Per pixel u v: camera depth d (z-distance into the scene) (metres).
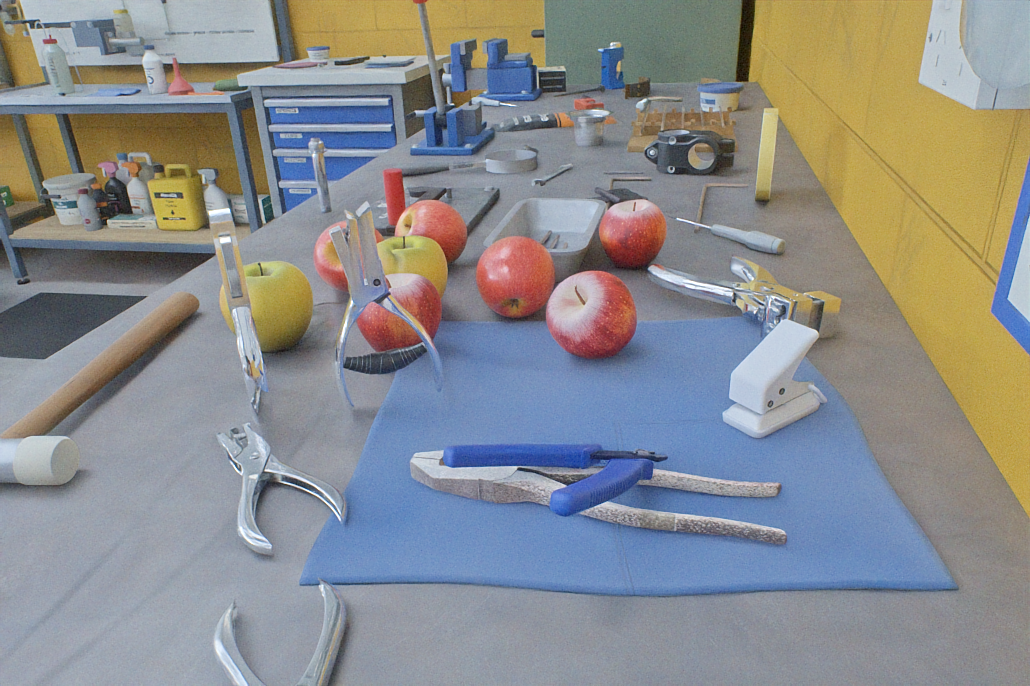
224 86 3.075
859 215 0.869
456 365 0.631
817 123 1.162
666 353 0.634
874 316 0.688
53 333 2.971
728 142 1.156
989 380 0.498
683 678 0.346
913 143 0.685
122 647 0.376
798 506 0.450
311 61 3.203
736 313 0.706
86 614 0.397
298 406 0.583
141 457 0.528
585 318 0.586
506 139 1.504
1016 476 0.454
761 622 0.373
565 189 1.137
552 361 0.631
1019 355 0.458
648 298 0.747
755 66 2.184
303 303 0.646
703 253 0.858
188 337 0.708
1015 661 0.347
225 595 0.405
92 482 0.504
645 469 0.450
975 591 0.386
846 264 0.808
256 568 0.423
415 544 0.433
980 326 0.517
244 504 0.456
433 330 0.630
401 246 0.707
